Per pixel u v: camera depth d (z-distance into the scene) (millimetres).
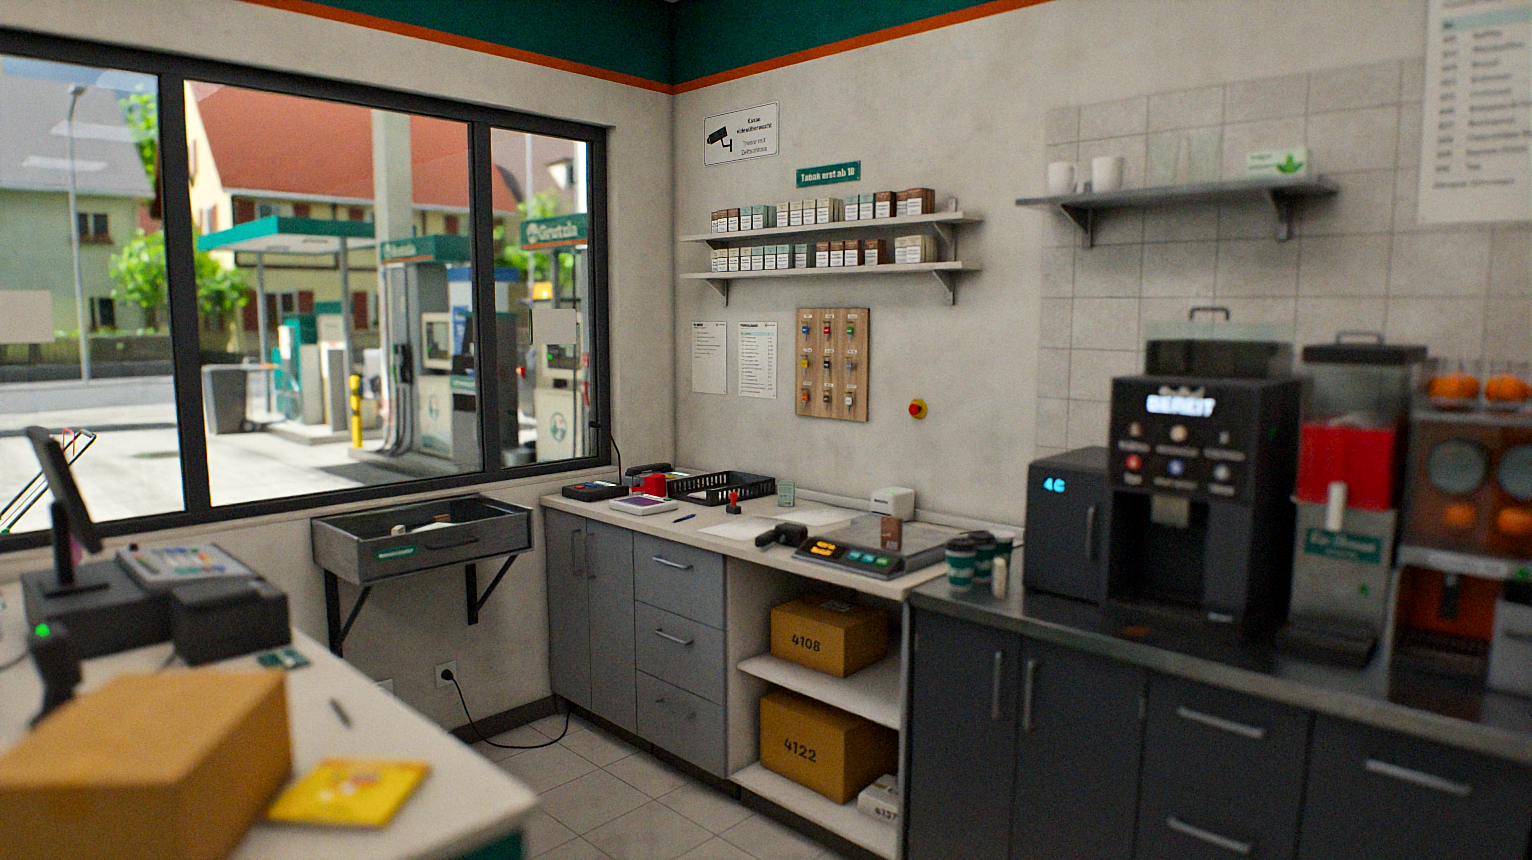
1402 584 1756
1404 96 1992
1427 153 1970
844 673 2711
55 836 970
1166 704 1860
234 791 1121
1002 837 2168
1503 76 1856
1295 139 2160
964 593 2237
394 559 2668
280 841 1148
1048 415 2692
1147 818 1908
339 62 2746
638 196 3648
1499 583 1763
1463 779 1497
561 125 3427
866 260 2995
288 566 2777
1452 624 1827
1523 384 1745
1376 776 1593
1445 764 1515
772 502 3333
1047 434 2700
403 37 2885
